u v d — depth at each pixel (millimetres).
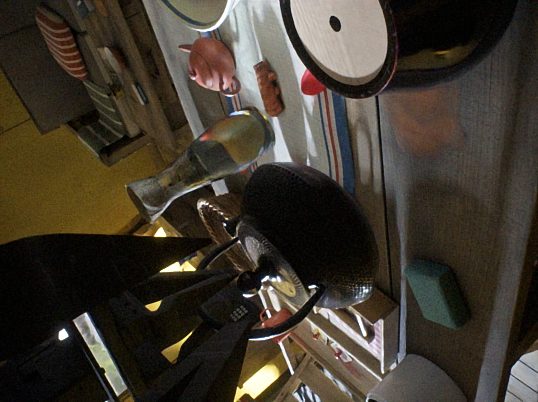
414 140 566
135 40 2221
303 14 414
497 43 393
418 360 858
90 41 2957
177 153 4166
